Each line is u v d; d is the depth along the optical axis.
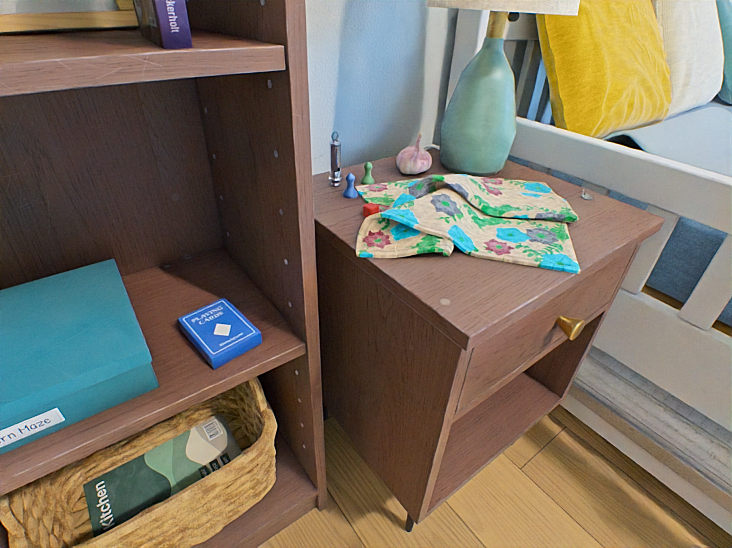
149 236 0.603
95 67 0.249
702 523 0.753
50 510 0.575
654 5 0.950
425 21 0.738
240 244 0.604
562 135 0.675
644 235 0.525
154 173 0.564
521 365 0.516
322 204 0.553
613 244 0.486
